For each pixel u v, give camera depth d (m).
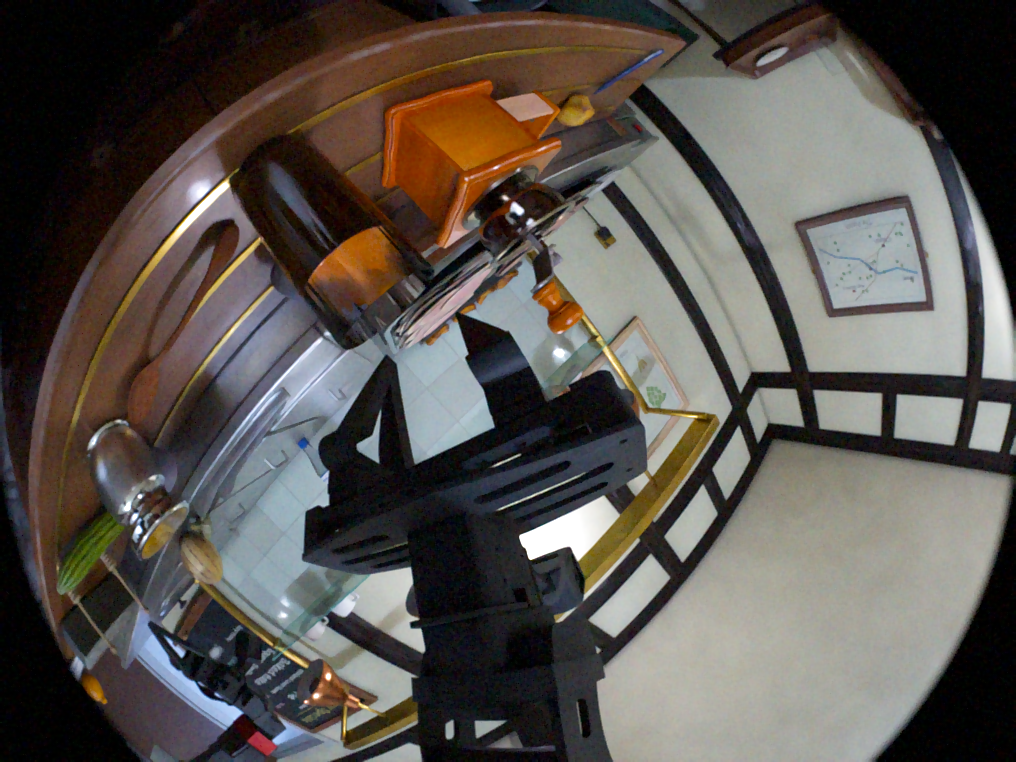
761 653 0.815
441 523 0.100
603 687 1.243
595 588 1.294
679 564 1.465
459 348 1.030
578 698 0.064
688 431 0.899
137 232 0.061
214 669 0.153
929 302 0.322
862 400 0.921
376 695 0.984
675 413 0.990
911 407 0.603
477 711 0.060
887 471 0.798
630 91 0.319
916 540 0.418
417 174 0.210
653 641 1.319
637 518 0.787
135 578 0.192
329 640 0.922
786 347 1.242
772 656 0.756
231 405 0.277
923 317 0.388
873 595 0.506
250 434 0.286
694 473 1.431
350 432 0.127
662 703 0.949
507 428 0.102
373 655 0.982
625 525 0.798
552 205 0.206
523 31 0.120
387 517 0.090
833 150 0.387
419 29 0.088
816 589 0.823
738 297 1.336
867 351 0.778
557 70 0.199
